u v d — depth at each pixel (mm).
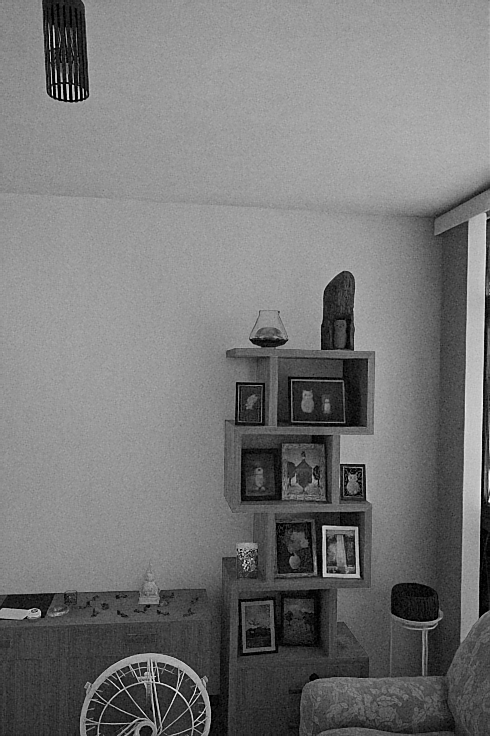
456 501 3214
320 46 1715
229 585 2994
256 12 1559
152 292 3313
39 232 3229
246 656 3005
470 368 3146
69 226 3251
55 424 3243
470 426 3147
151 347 3313
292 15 1569
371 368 3028
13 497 3214
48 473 3239
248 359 3387
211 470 3360
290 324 3420
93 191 3152
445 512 3335
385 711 2613
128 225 3294
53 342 3241
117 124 2287
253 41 1696
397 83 1923
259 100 2062
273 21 1597
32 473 3227
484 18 1565
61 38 1310
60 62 1332
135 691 1878
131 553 3300
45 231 3234
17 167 2799
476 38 1659
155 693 1841
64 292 3248
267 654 3031
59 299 3244
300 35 1661
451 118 2175
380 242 3492
